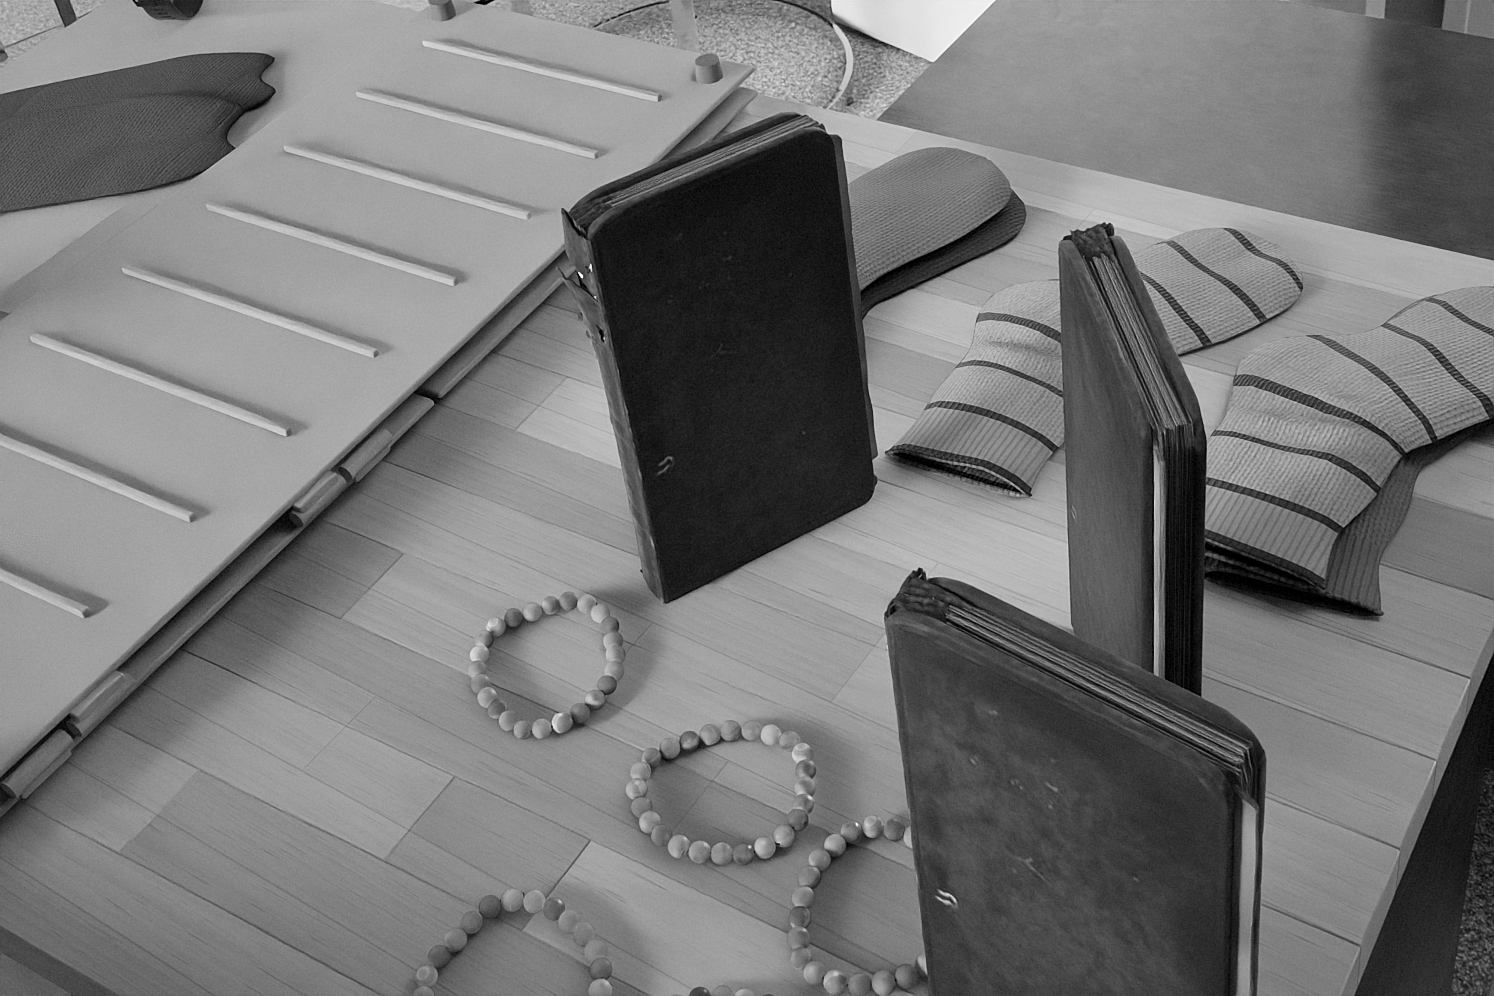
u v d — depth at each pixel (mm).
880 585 805
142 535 837
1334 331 899
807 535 833
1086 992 574
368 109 1098
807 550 826
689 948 681
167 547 829
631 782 728
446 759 760
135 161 1095
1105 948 553
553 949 687
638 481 768
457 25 1163
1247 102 1805
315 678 801
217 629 830
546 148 1044
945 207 979
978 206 979
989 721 527
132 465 874
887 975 654
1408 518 802
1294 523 783
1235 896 504
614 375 734
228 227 1018
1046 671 510
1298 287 920
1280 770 711
